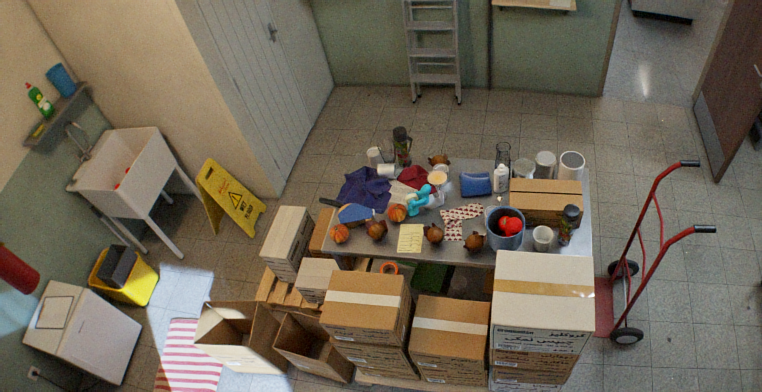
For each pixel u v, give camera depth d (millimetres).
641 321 2604
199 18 1954
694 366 2434
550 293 1517
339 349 1982
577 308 1485
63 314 1957
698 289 2709
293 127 3249
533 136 3459
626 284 2743
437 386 2320
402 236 1940
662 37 4338
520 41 3358
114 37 1895
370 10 3208
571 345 1570
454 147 3403
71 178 2239
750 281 2728
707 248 2876
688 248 2879
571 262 1583
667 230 2961
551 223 1928
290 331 2279
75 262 2332
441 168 2046
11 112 1683
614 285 2741
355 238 1940
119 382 2304
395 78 3801
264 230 3014
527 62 3527
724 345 2495
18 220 1838
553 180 1932
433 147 3408
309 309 2571
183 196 3223
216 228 2974
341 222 1923
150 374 2408
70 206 2255
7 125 1671
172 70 2127
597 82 3608
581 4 3002
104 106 2375
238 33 2335
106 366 2196
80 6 1686
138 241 2813
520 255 1602
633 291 2715
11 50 1583
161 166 2541
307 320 2286
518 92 3765
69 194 2237
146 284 2616
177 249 2818
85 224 2406
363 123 3587
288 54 2987
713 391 2344
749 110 2610
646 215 3032
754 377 2371
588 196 2047
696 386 2368
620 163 3299
